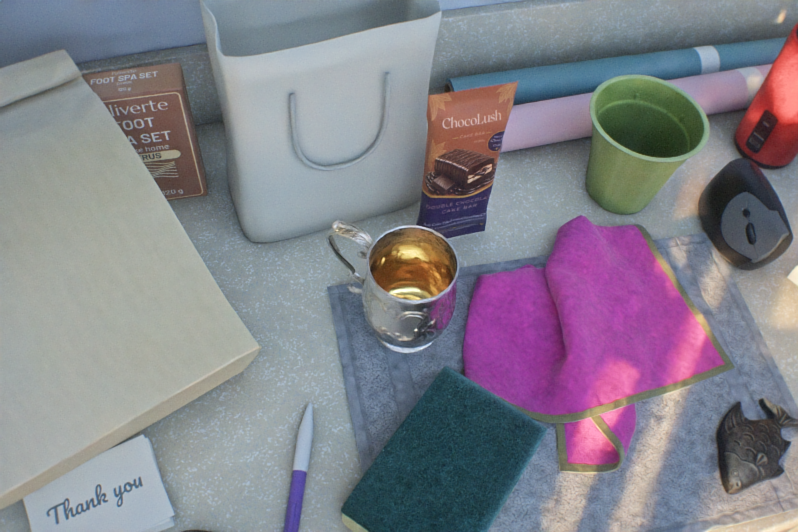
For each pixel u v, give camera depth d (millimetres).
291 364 685
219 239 757
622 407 659
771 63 918
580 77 866
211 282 579
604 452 646
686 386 686
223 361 556
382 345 696
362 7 687
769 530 622
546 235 782
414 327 639
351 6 682
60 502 589
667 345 708
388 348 695
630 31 901
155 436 640
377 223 778
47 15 697
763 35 970
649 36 917
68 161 572
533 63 903
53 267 537
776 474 637
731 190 763
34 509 584
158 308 554
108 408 521
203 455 633
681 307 734
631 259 760
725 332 723
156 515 588
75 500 590
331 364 687
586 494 627
